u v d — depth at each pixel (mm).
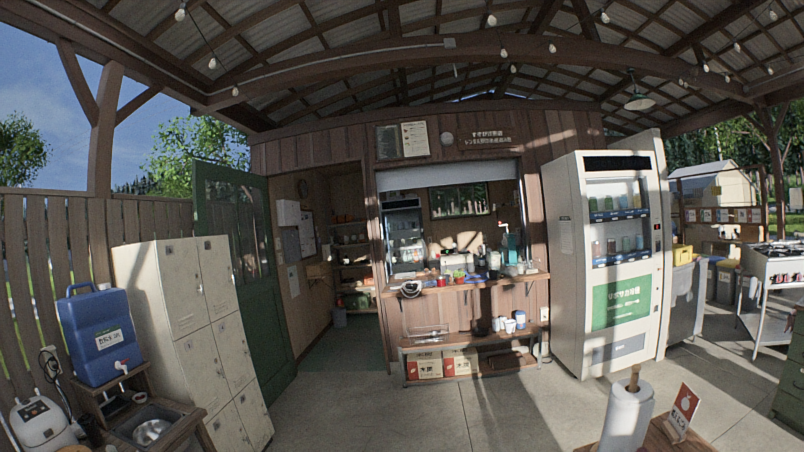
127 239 1122
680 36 1883
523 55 1684
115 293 807
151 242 982
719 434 818
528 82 4511
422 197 4950
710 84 1733
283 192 3146
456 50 1823
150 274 990
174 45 1417
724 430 818
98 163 913
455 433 1691
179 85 1525
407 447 1595
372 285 4682
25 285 440
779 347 1073
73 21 482
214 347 1288
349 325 4260
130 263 993
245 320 2033
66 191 702
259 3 1516
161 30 1122
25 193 455
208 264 1362
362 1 1948
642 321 1842
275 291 2560
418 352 2360
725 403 1008
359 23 2238
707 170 3698
